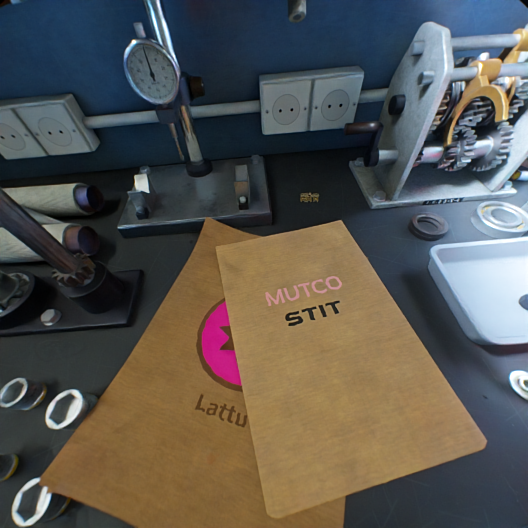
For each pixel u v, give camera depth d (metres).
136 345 0.305
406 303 0.319
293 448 0.233
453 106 0.340
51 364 0.299
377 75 0.447
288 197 0.460
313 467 0.224
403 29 0.398
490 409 0.245
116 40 0.387
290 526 0.204
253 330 0.307
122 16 0.366
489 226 0.369
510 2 0.374
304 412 0.251
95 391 0.277
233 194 0.430
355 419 0.245
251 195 0.425
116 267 0.384
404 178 0.383
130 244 0.412
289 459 0.229
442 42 0.281
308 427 0.243
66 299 0.340
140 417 0.257
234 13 0.371
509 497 0.207
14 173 0.552
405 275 0.344
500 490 0.210
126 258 0.394
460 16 0.390
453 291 0.287
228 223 0.408
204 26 0.380
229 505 0.214
